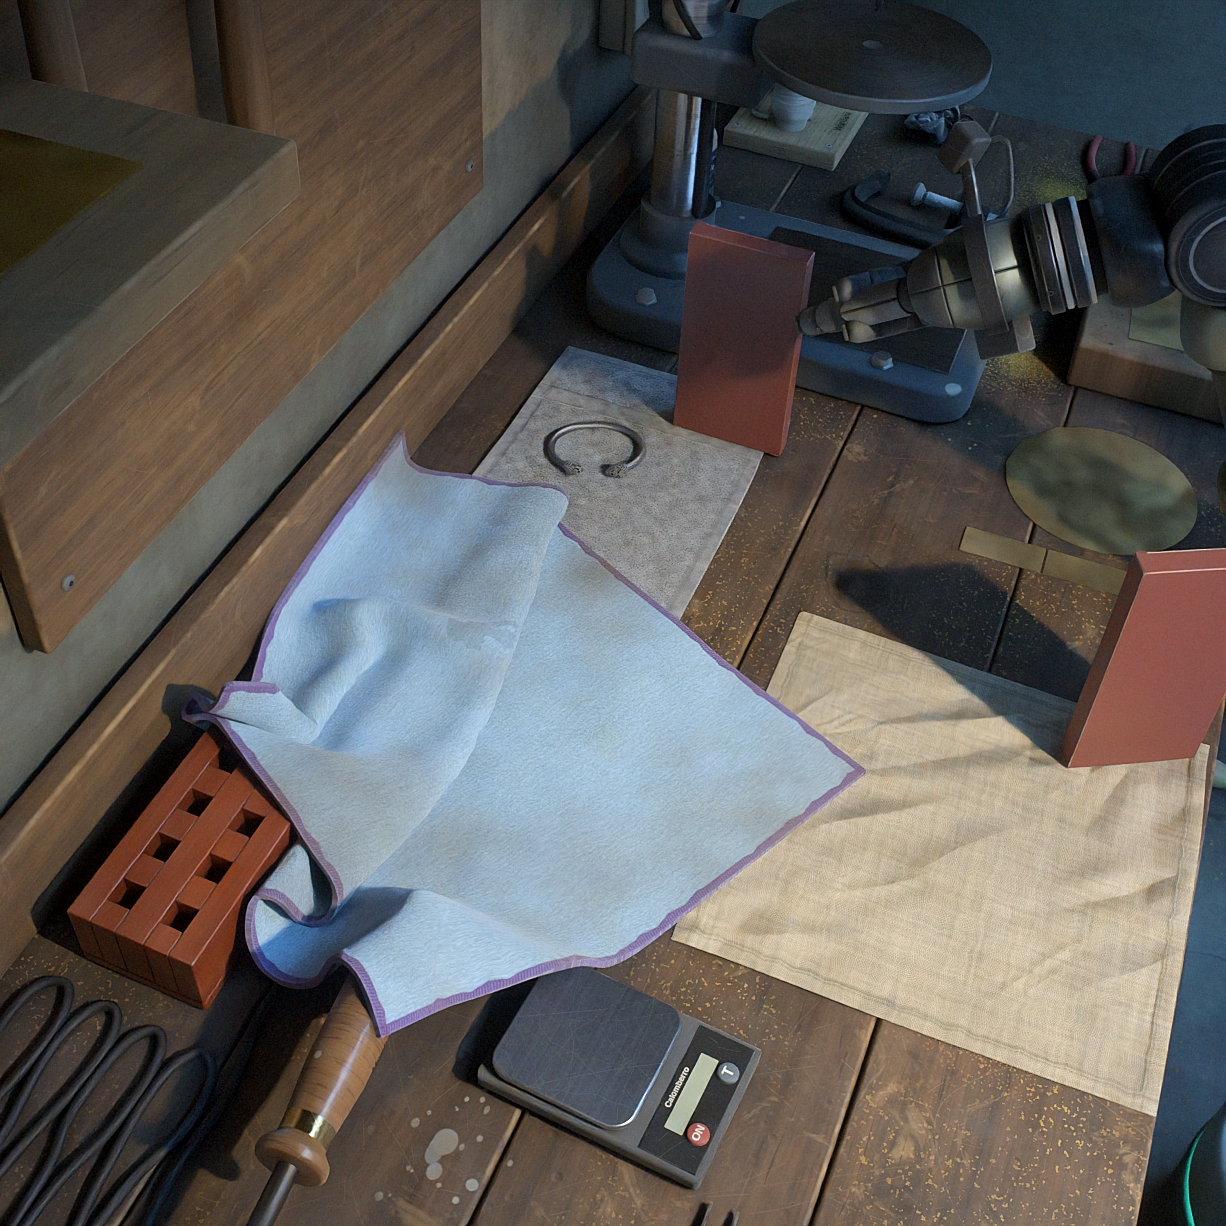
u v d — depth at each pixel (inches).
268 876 30.55
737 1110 29.14
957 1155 28.58
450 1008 30.46
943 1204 27.88
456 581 38.18
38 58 22.33
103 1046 29.28
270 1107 28.78
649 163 54.72
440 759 33.84
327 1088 26.36
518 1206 27.62
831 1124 28.99
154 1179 27.65
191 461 32.13
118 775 32.53
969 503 42.07
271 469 37.07
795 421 44.32
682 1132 28.15
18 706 29.97
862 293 34.32
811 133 55.34
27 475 26.97
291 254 33.45
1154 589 31.24
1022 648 38.17
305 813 31.49
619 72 51.81
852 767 35.00
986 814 34.35
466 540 39.60
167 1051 29.52
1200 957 71.33
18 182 17.65
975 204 33.00
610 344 46.70
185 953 29.08
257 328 33.05
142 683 32.60
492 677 35.73
